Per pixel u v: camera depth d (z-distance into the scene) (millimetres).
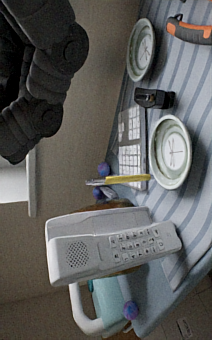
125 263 275
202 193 279
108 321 504
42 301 1098
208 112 264
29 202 648
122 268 280
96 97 560
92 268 242
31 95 68
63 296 1144
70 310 1102
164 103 324
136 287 463
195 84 281
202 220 280
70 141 612
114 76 543
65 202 754
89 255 249
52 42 56
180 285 326
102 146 664
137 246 293
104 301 536
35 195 640
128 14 465
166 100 319
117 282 570
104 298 541
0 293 970
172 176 321
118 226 357
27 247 829
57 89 67
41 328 1006
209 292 1231
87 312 1116
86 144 638
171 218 342
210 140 263
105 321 510
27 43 92
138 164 406
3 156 73
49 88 65
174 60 318
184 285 318
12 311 1024
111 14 453
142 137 395
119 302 531
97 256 252
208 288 1252
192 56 283
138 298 455
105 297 542
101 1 431
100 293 552
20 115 67
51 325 1028
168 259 351
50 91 66
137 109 401
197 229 289
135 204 453
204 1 253
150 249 298
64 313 1084
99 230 337
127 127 451
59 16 52
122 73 546
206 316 1134
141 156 397
